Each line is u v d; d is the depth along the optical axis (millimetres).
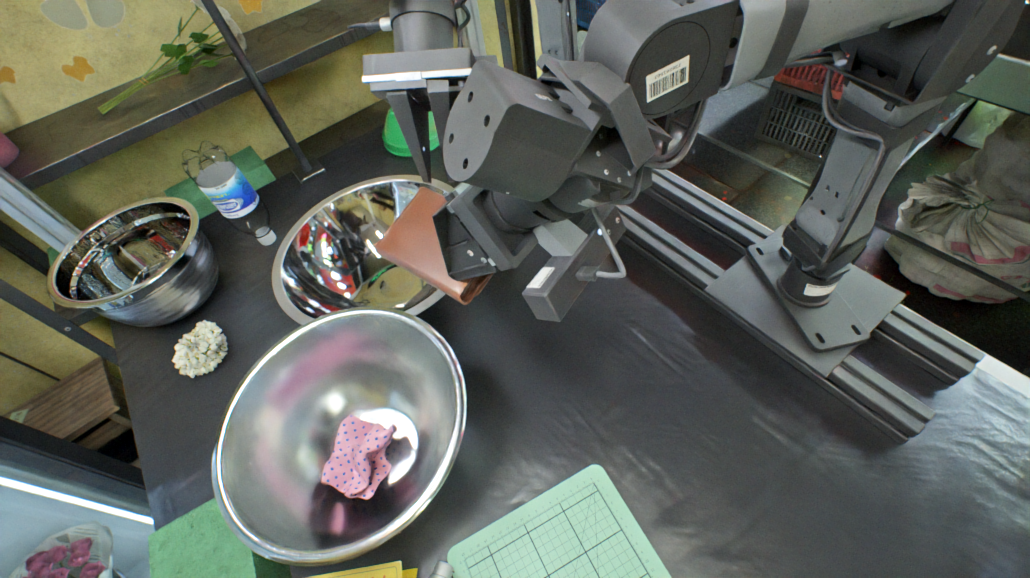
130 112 943
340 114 1382
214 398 741
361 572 516
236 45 835
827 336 609
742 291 678
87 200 1121
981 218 1438
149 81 969
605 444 619
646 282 766
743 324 684
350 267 845
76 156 876
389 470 631
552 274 375
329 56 1270
